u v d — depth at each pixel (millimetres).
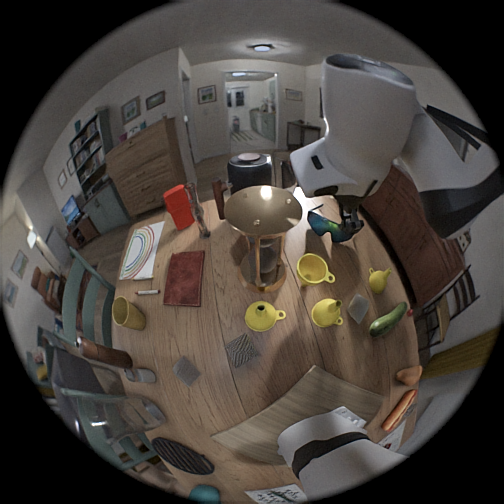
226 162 2505
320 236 406
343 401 129
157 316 279
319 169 151
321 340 247
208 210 485
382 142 58
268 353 241
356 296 283
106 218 1411
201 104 1753
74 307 170
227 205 217
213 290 324
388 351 183
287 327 272
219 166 2407
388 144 55
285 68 1163
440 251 392
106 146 767
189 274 340
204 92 1517
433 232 470
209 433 93
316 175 153
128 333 236
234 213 205
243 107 4005
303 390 173
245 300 310
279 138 2747
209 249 390
